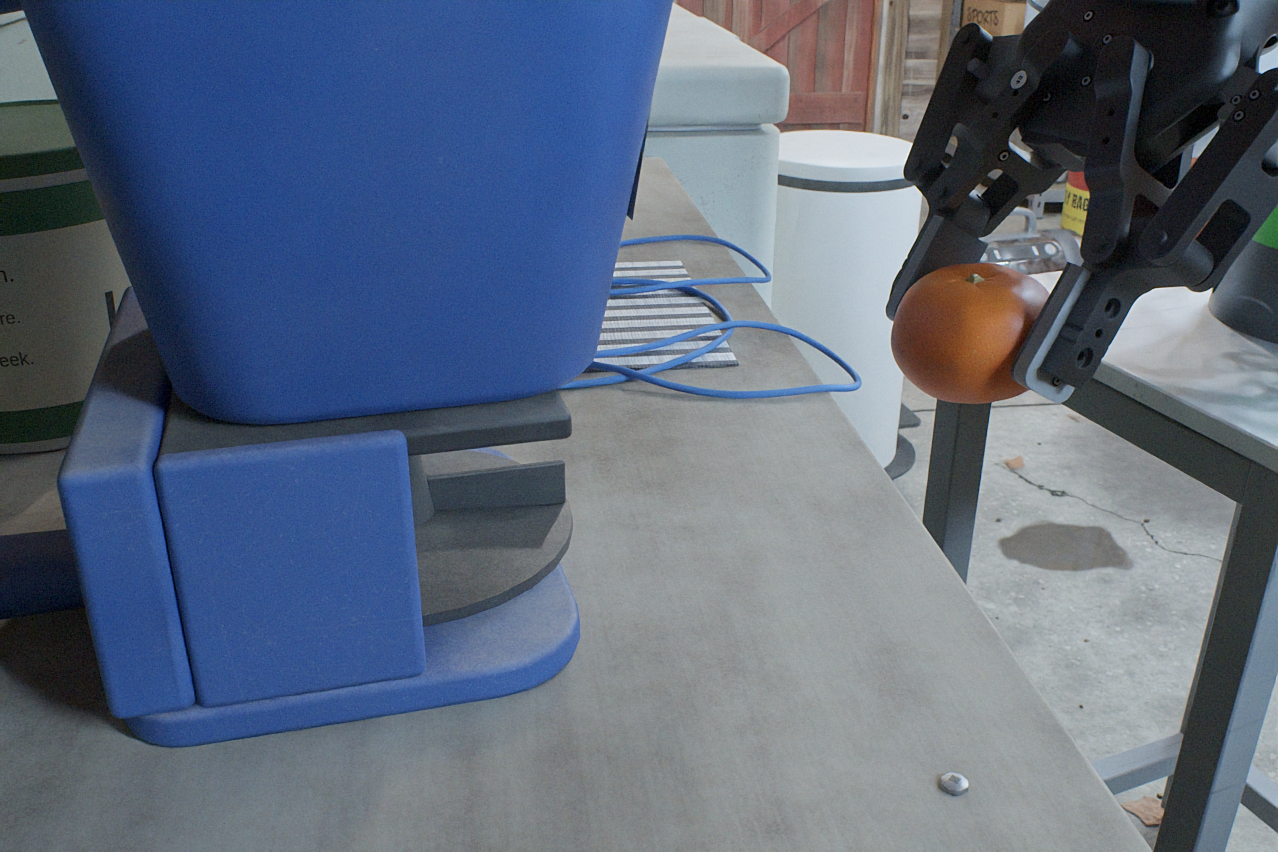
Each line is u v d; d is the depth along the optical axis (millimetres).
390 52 262
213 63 253
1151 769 1303
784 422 521
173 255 276
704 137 1134
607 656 363
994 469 2266
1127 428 806
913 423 2285
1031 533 2038
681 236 780
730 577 405
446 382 313
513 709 339
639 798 307
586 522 439
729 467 481
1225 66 323
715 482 469
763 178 1160
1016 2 4487
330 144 269
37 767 313
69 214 455
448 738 328
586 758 321
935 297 361
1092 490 2189
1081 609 1828
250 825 296
